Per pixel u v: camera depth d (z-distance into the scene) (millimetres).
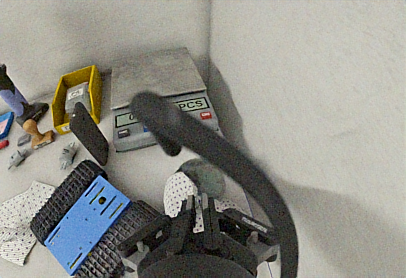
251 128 379
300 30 164
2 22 257
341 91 144
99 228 265
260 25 233
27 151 399
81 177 302
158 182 343
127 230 258
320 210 217
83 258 246
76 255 248
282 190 310
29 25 299
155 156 367
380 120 110
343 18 106
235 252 125
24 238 284
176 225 157
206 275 81
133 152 374
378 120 112
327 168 192
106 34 395
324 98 170
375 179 127
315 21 138
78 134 270
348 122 147
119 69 422
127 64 429
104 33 391
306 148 224
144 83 388
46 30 329
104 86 477
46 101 479
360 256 151
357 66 115
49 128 426
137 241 151
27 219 310
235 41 329
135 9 358
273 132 298
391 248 111
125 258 144
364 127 129
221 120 570
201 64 543
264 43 243
